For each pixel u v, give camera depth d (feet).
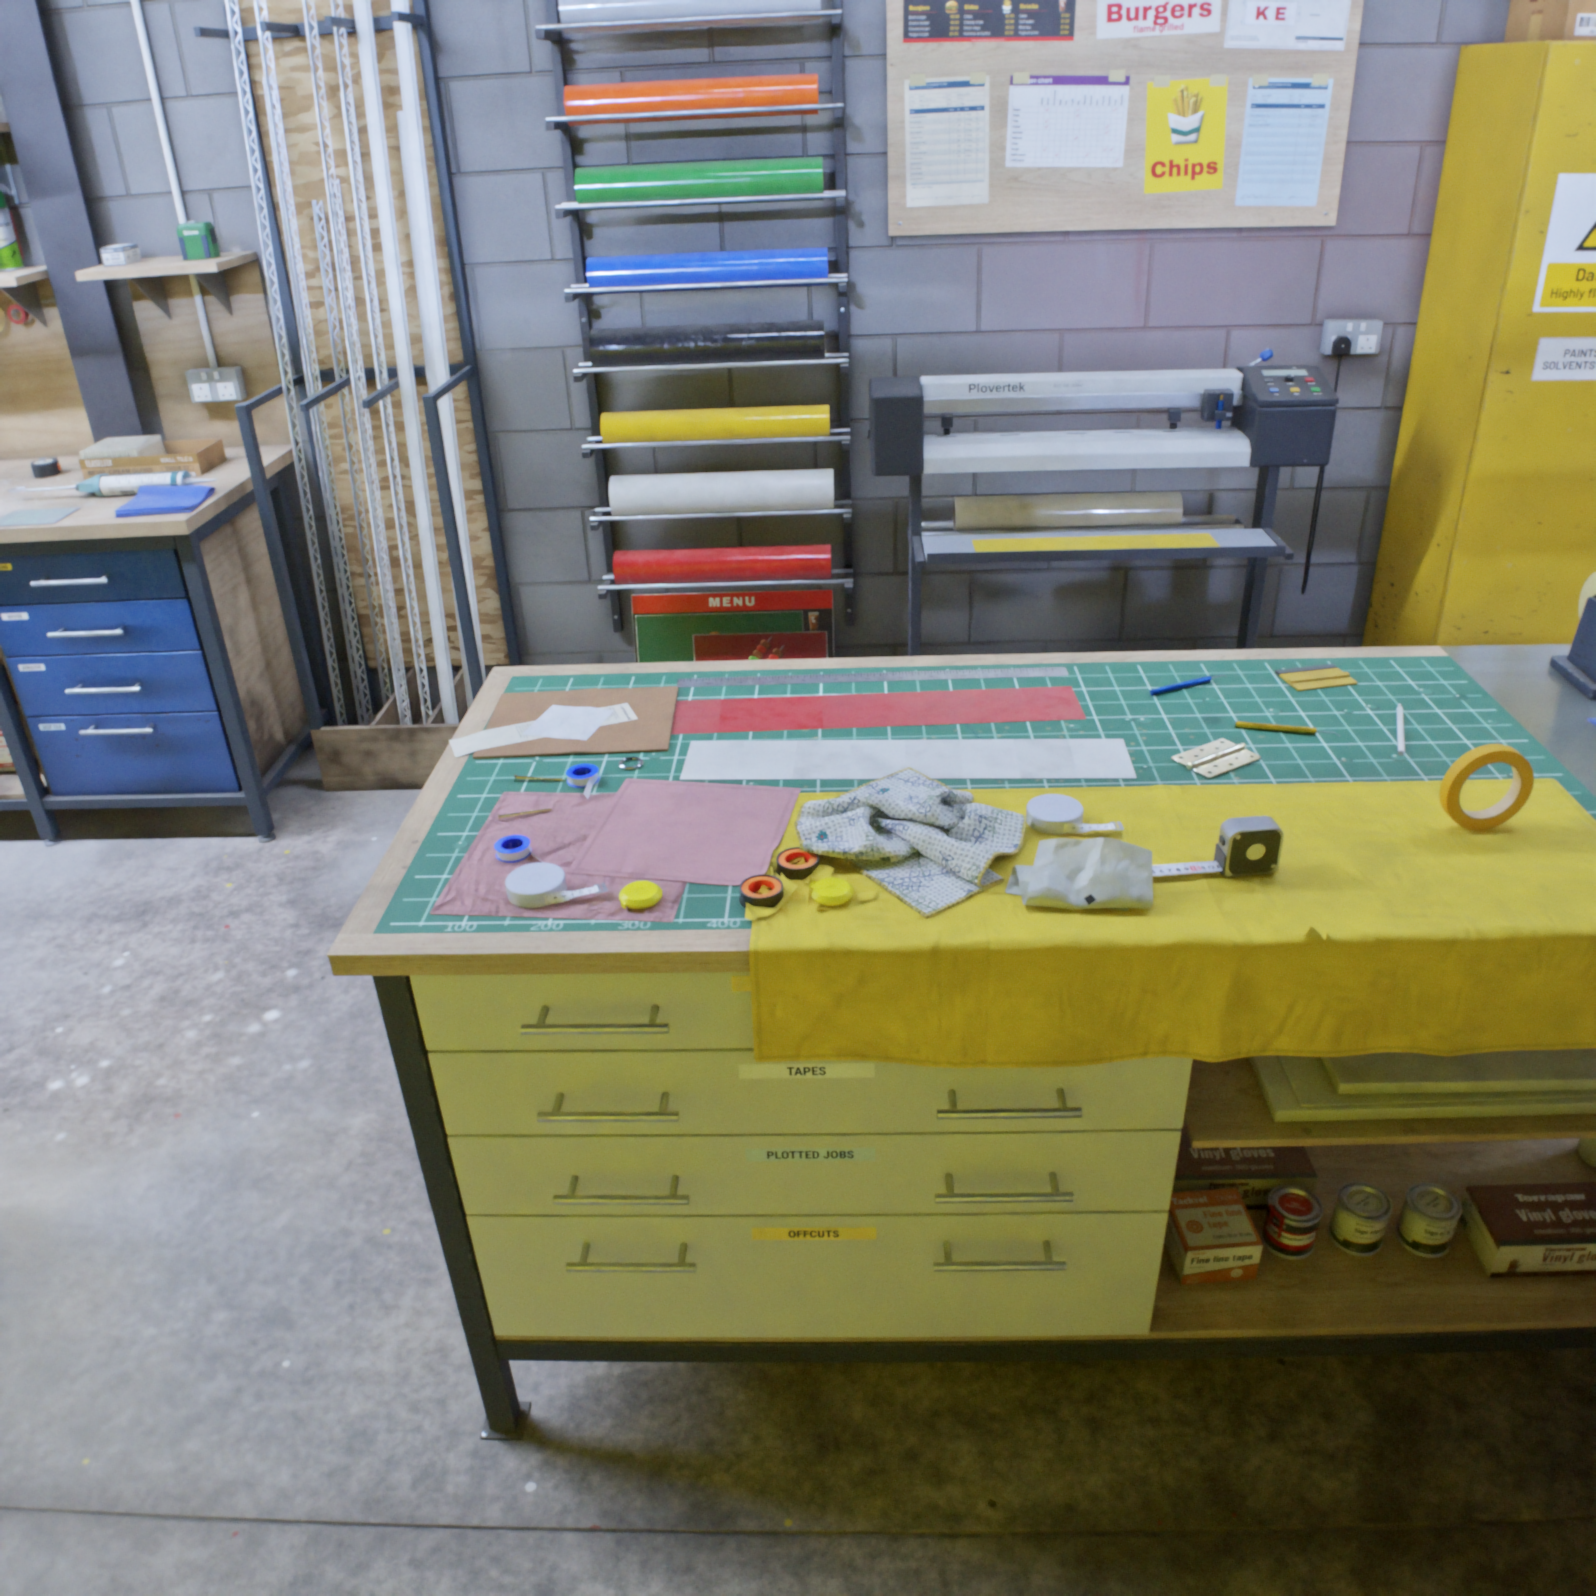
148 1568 5.574
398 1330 6.700
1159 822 5.228
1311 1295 5.829
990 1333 5.686
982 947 4.535
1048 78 10.209
